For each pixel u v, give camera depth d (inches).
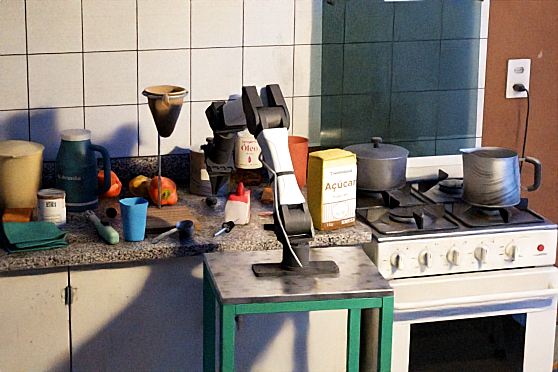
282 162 127.14
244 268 127.22
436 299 142.27
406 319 141.87
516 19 163.29
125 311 134.87
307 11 155.18
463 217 147.49
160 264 134.63
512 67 164.39
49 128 150.19
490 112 165.55
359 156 150.88
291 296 120.55
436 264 142.35
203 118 154.97
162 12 150.40
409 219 144.54
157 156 154.42
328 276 125.39
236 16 152.94
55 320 133.02
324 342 142.14
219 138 139.95
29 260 129.15
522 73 164.99
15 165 142.42
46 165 150.60
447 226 144.19
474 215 147.97
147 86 152.11
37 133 149.95
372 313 142.67
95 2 148.00
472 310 143.87
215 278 124.39
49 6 146.68
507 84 164.81
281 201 125.58
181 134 154.72
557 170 170.35
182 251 133.36
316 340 141.81
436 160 161.61
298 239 125.27
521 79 165.16
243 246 135.08
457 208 147.65
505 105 165.89
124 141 153.01
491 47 163.31
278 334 140.36
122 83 151.21
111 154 152.97
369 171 150.76
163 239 135.13
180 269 135.37
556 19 164.82
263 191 152.66
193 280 136.08
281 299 120.46
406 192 155.97
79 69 149.42
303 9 154.98
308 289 121.91
